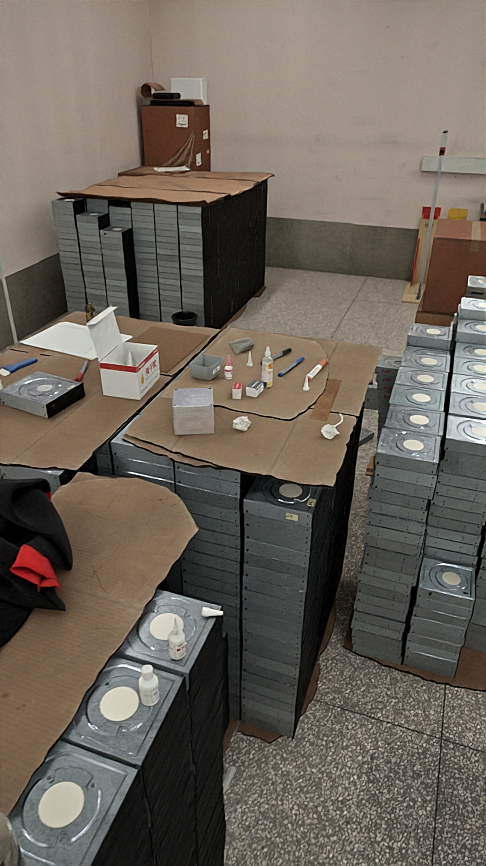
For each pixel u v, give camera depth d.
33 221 4.481
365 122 5.307
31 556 0.971
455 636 1.943
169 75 5.659
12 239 4.304
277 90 5.416
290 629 1.621
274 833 1.640
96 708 0.882
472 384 2.060
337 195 5.681
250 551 1.530
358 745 1.852
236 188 4.528
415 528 1.775
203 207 4.007
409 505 1.750
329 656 2.130
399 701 1.981
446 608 1.898
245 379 1.763
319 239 5.931
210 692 1.087
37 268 4.611
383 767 1.794
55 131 4.536
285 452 1.444
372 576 1.931
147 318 4.536
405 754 1.828
